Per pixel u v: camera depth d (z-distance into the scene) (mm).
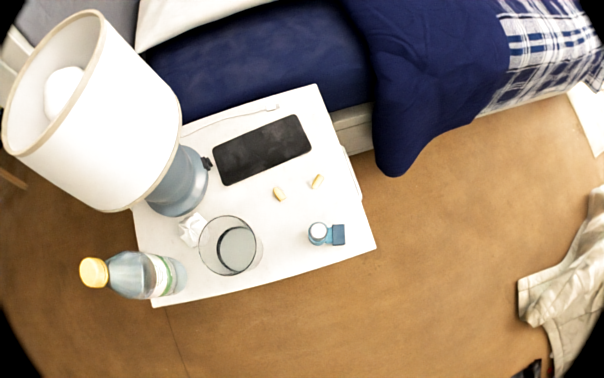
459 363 832
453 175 1040
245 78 560
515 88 772
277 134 498
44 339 866
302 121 513
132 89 223
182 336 909
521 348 812
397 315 910
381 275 954
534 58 606
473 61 545
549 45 582
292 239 458
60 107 192
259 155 489
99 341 889
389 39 515
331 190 478
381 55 531
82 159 198
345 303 933
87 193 237
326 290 948
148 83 251
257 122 516
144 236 466
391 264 962
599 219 765
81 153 193
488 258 942
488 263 937
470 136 1082
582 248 797
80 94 165
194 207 468
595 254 630
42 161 170
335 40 571
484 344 843
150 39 506
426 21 512
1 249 1004
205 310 938
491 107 884
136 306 941
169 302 433
